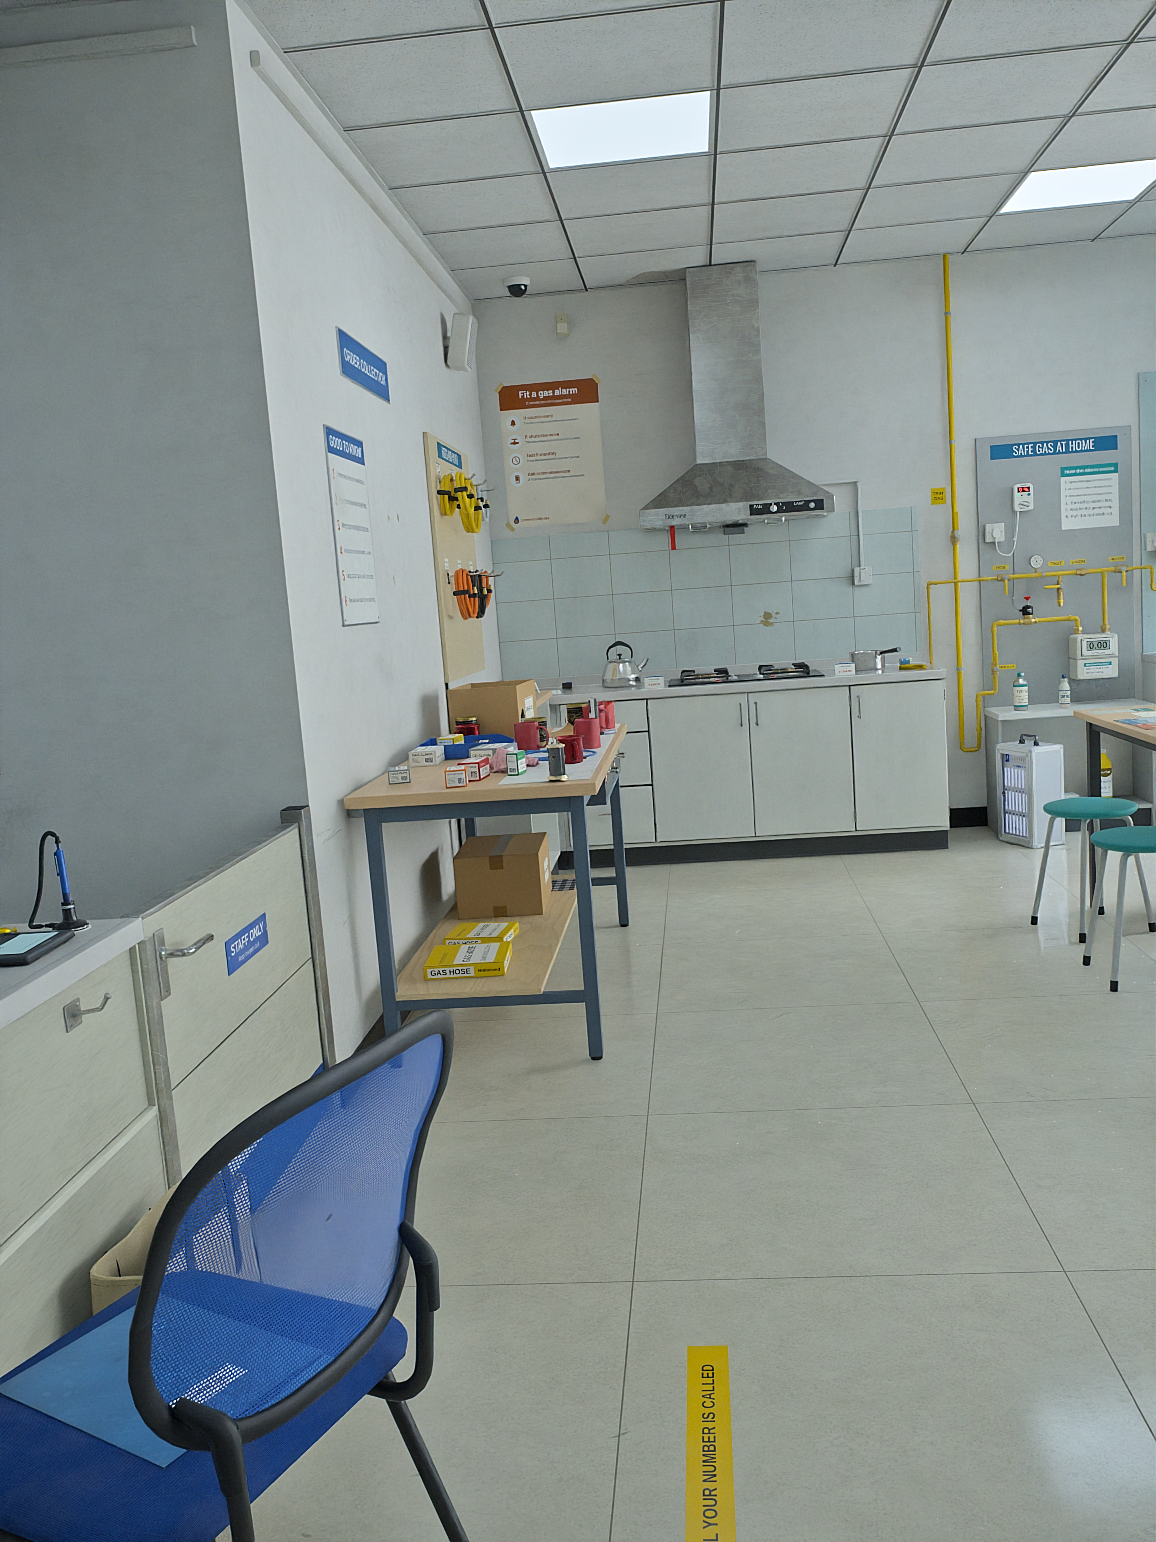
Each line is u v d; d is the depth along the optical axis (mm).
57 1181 2036
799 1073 3481
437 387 5457
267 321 3254
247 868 2913
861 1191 2787
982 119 4389
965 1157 2911
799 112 4197
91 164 3170
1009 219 5684
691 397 6457
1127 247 6183
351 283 4119
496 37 3460
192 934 2585
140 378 3234
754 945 4749
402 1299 2489
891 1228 2620
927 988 4111
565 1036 3915
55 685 3368
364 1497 1939
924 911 5046
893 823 6091
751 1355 2223
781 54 3724
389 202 4747
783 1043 3717
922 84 4035
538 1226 2739
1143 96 4287
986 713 6489
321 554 3602
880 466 6425
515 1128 3258
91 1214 2111
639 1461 1974
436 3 3252
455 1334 2355
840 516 6469
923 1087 3324
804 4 3412
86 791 3402
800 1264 2508
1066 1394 2056
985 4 3495
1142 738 4083
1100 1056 3442
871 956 4502
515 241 5446
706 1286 2454
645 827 6197
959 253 6223
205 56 3110
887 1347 2217
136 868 3420
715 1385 2146
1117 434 6289
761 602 6563
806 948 4659
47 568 3325
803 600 6543
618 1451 2000
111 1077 2237
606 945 4899
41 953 2089
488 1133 3240
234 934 2810
